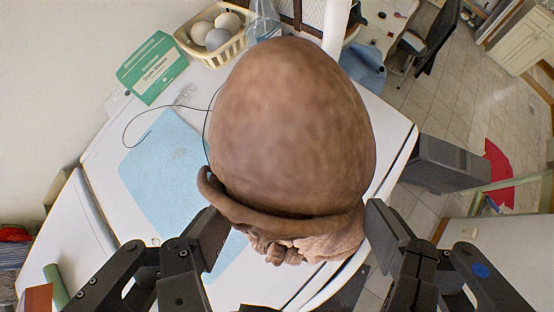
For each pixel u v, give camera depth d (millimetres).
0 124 235
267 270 314
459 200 1126
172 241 65
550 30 754
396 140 371
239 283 309
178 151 402
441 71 1526
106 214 372
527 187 1018
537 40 911
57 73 328
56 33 270
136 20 441
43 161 395
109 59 448
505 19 1185
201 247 71
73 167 517
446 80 1487
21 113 279
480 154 1212
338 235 86
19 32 194
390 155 363
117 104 498
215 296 302
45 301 227
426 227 1107
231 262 322
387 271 65
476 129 1290
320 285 299
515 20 1034
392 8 826
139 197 375
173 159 397
